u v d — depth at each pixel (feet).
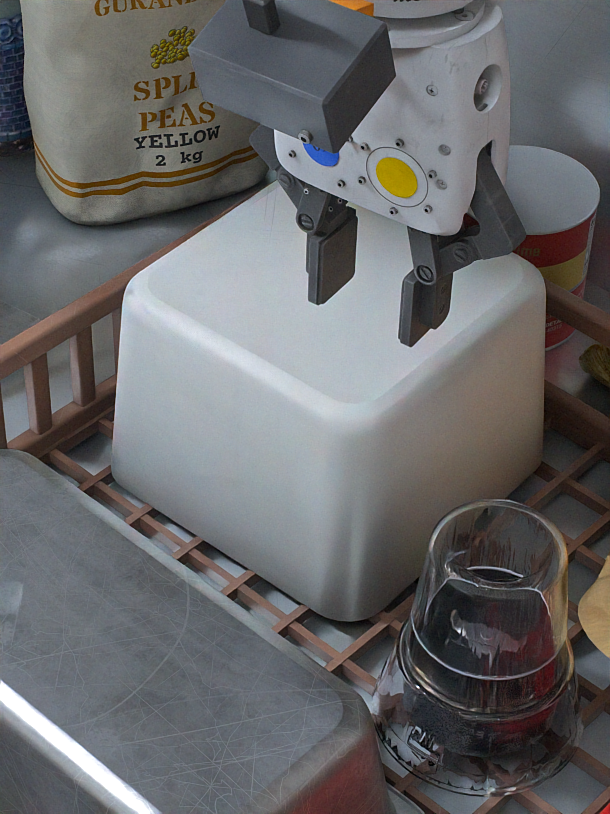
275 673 3.023
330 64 2.444
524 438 3.743
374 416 3.287
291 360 3.374
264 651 3.056
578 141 4.182
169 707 2.968
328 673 3.038
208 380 3.442
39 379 3.741
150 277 3.535
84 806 2.897
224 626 3.092
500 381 3.562
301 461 3.376
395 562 3.525
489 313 3.486
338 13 2.487
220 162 4.467
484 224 2.810
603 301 4.316
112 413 3.953
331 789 2.933
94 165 4.344
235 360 3.386
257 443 3.434
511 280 3.554
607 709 3.431
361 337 3.424
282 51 2.469
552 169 4.118
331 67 2.441
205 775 2.876
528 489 3.869
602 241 4.278
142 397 3.596
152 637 3.071
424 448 3.434
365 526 3.408
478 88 2.688
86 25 4.106
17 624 3.085
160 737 2.926
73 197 4.404
